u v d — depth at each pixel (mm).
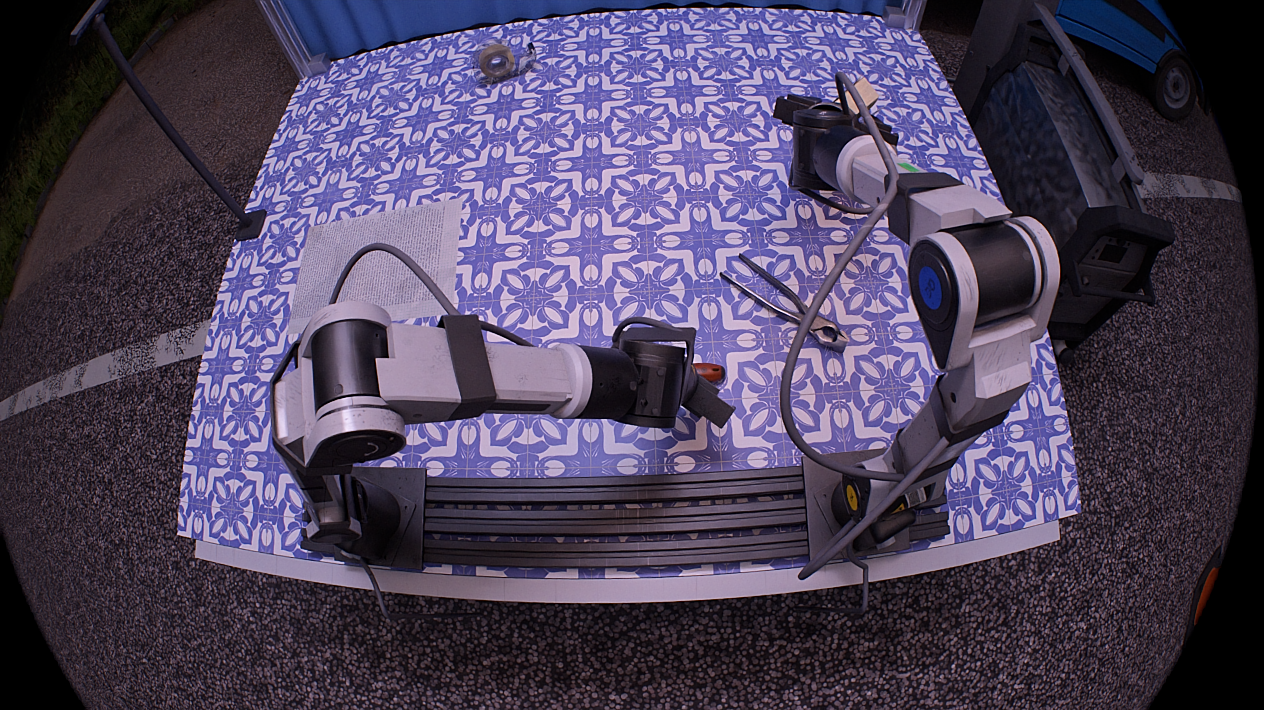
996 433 694
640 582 675
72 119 2838
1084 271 1013
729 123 941
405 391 352
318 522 500
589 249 861
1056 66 1063
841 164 437
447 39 1118
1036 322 312
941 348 323
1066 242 973
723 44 1030
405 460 757
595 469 733
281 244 933
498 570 690
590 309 822
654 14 1086
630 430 749
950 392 353
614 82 1004
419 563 664
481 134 980
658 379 490
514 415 770
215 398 822
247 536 725
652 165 915
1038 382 713
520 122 982
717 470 719
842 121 484
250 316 879
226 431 797
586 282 839
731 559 645
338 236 922
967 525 651
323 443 332
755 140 922
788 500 665
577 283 840
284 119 1084
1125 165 819
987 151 1318
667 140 934
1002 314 307
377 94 1067
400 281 871
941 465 432
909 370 744
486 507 724
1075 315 1193
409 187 947
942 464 431
